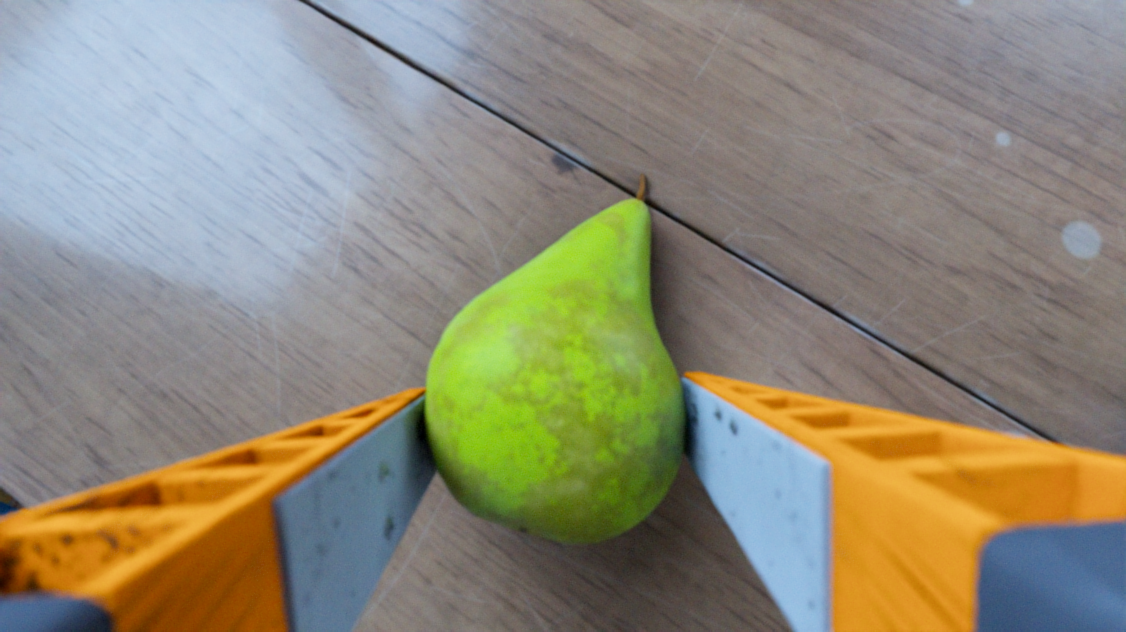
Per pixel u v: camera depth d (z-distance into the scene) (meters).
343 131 0.161
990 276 0.154
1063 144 0.163
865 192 0.159
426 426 0.102
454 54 0.167
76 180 0.157
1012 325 0.151
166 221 0.154
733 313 0.151
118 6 0.169
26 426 0.142
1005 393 0.147
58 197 0.155
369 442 0.078
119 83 0.163
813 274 0.153
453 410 0.093
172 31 0.167
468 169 0.159
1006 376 0.148
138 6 0.169
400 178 0.158
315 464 0.063
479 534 0.138
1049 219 0.158
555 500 0.090
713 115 0.164
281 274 0.151
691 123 0.163
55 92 0.163
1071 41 0.171
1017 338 0.150
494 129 0.162
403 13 0.170
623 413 0.091
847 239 0.156
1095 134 0.164
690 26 0.170
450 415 0.093
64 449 0.141
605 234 0.127
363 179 0.158
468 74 0.166
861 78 0.167
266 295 0.150
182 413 0.143
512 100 0.164
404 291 0.151
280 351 0.147
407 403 0.102
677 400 0.102
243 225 0.154
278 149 0.160
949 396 0.147
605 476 0.090
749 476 0.077
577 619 0.134
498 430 0.089
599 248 0.122
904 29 0.171
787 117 0.164
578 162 0.162
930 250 0.155
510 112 0.163
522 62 0.167
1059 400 0.147
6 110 0.161
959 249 0.156
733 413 0.083
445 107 0.163
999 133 0.164
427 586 0.135
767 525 0.071
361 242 0.154
